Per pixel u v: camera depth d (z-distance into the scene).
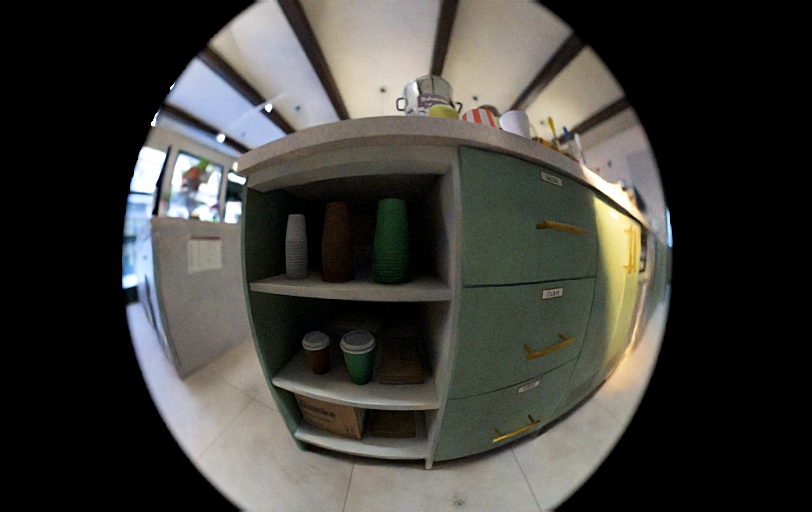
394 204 0.338
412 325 0.743
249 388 0.544
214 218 2.327
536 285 0.257
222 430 0.236
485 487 0.209
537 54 0.684
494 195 0.247
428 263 0.564
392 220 0.336
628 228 0.225
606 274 0.246
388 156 0.265
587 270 0.249
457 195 0.267
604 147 1.262
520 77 1.198
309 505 0.145
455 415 0.283
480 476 0.257
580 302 0.256
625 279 0.242
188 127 0.824
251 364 0.729
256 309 0.317
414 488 0.260
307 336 0.411
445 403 0.300
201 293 0.595
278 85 1.375
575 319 0.260
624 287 0.244
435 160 0.263
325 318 0.736
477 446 0.296
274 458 0.263
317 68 1.240
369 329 0.628
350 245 0.365
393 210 0.337
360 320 0.708
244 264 0.288
